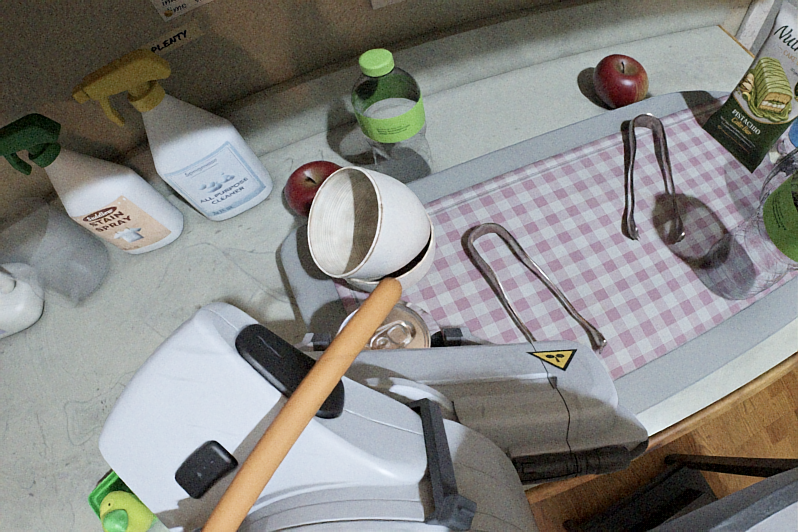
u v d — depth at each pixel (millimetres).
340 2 441
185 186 483
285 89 512
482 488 101
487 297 396
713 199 398
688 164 416
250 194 546
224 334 104
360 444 98
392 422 113
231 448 100
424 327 267
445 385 194
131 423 106
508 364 205
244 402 99
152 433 104
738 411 1144
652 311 368
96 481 460
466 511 80
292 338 498
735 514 51
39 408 509
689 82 559
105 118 461
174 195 603
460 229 423
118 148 511
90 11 334
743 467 718
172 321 528
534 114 568
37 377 527
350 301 412
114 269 572
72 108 426
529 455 159
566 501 1142
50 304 570
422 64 544
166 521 107
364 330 101
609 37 582
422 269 353
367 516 85
